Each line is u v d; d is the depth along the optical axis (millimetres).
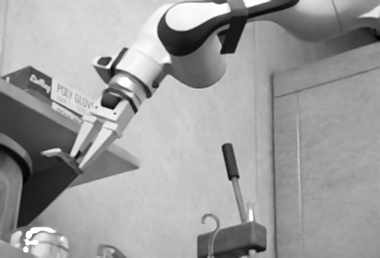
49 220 2770
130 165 2599
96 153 1974
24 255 1574
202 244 2655
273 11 1953
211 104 3590
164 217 3204
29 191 2625
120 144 3106
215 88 3638
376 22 2003
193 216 3337
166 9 2071
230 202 3542
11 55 2801
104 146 1981
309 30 1993
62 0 3040
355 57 3822
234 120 3694
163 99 3353
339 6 1981
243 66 3841
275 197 3796
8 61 2781
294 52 4218
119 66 2022
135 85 2009
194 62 1974
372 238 3524
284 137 3868
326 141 3760
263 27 4045
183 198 3314
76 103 2580
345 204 3626
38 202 2594
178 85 3446
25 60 2842
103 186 2992
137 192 3120
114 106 1994
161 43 1959
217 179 3508
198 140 3467
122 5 3287
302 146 3809
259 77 3917
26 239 1666
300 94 3897
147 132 3236
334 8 1981
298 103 3887
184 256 3243
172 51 1952
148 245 3103
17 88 2311
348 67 3823
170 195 3258
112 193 3019
